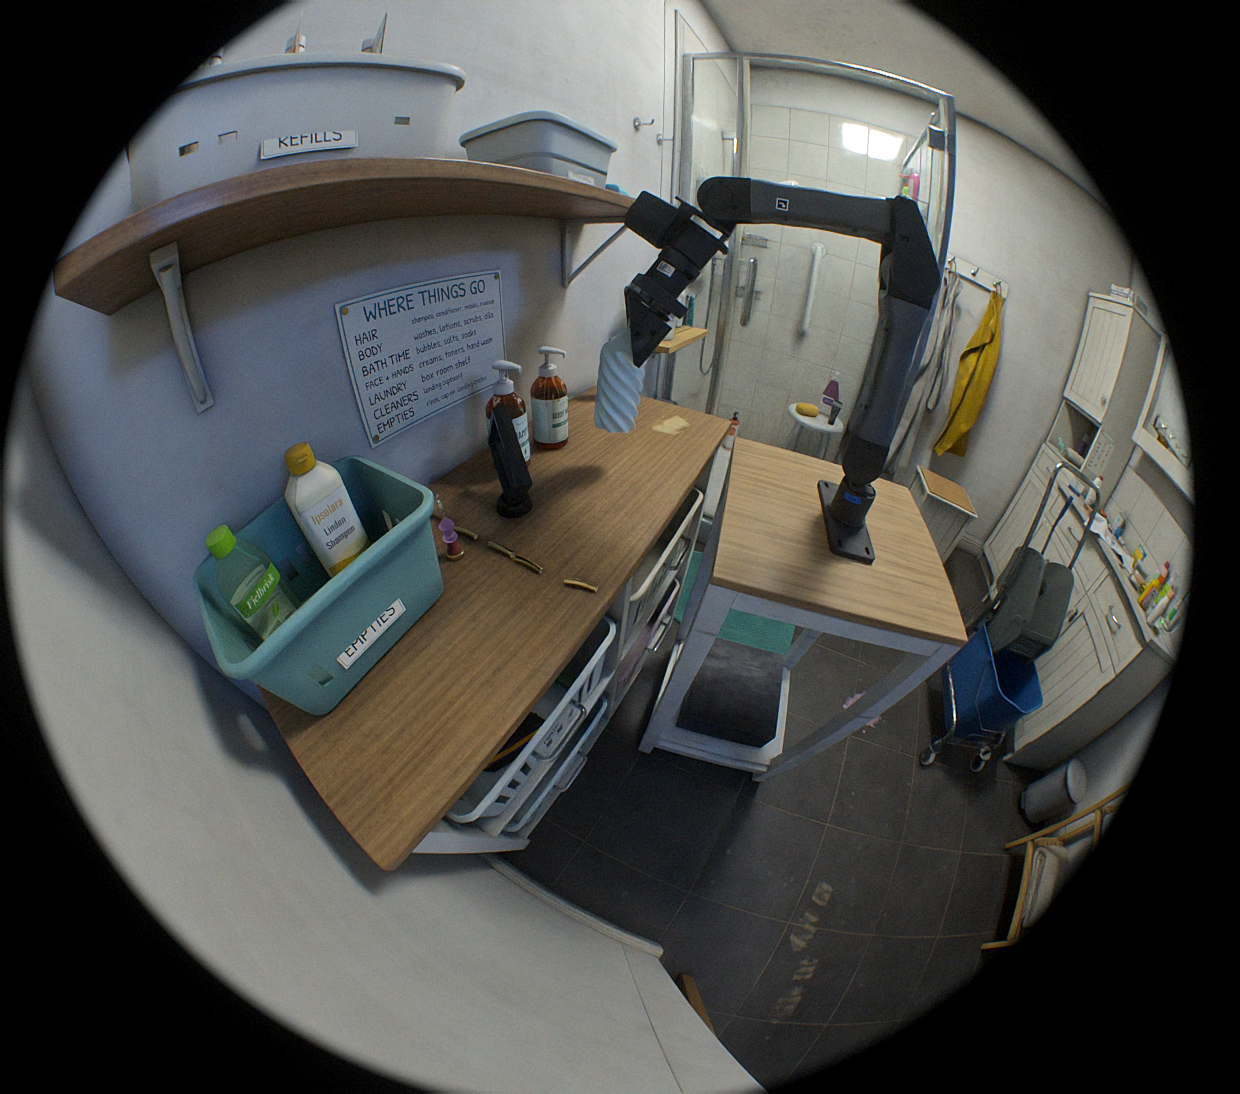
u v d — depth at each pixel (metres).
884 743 0.862
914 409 1.342
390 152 0.166
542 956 0.245
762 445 0.672
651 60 0.464
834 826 0.687
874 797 0.723
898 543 0.457
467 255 0.453
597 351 0.885
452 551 0.443
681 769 0.904
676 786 0.862
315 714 0.260
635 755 0.943
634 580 0.900
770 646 1.216
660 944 0.487
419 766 0.250
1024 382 0.931
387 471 0.364
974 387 1.093
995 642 0.677
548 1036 0.077
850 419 0.426
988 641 0.695
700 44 0.527
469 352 0.545
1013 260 0.657
